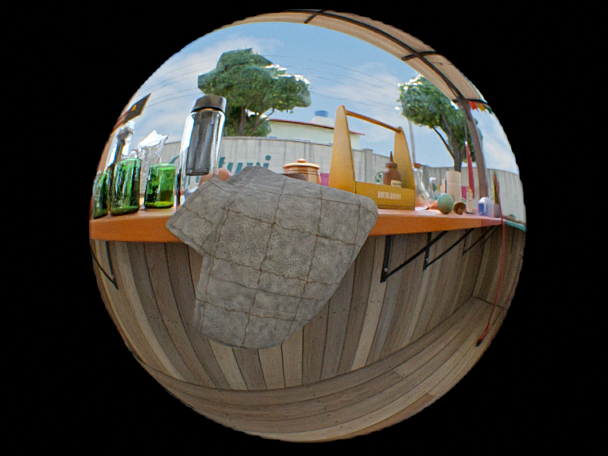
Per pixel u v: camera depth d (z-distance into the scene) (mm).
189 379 567
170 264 536
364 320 849
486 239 1294
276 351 713
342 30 986
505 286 904
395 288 887
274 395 692
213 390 601
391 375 800
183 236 180
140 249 482
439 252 1001
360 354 894
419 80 4343
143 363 392
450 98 1681
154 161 352
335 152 545
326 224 230
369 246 790
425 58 940
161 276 524
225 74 5100
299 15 649
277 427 392
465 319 1130
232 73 5089
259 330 192
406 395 549
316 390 756
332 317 778
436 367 703
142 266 488
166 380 432
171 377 513
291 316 207
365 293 820
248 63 5243
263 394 687
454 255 1103
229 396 596
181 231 182
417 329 1069
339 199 252
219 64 4710
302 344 763
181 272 554
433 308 1104
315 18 733
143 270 491
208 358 609
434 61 907
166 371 507
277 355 717
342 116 495
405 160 595
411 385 633
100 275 331
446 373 566
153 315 508
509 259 935
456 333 992
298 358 755
